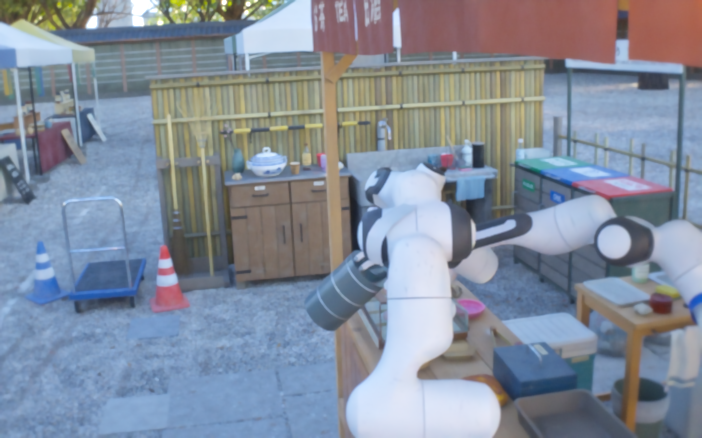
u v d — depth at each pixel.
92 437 3.026
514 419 1.591
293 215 4.887
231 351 3.915
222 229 5.219
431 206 1.217
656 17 0.525
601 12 0.593
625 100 17.600
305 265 4.967
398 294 1.084
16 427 3.114
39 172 10.418
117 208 7.758
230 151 5.271
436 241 1.121
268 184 4.818
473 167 5.142
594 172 4.437
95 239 6.468
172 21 29.269
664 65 3.849
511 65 5.546
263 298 4.758
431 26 1.080
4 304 4.772
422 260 1.085
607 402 3.114
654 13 0.527
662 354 3.544
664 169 8.373
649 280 2.803
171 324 4.332
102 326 4.349
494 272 1.605
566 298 4.441
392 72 5.357
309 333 4.136
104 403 3.341
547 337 2.573
